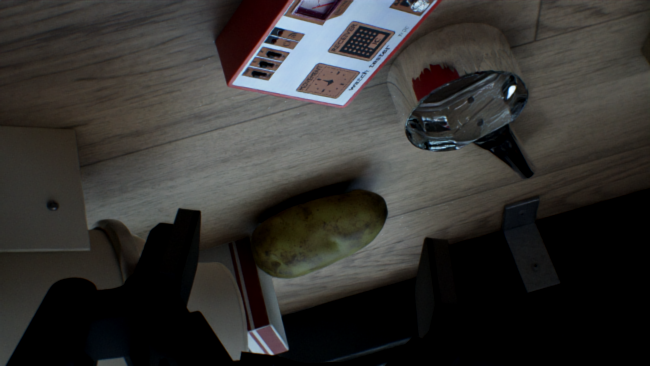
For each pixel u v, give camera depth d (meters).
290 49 0.457
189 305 0.495
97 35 0.456
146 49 0.474
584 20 0.553
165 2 0.449
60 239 0.472
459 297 0.256
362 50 0.472
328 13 0.444
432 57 0.516
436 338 0.230
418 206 0.709
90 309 0.225
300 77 0.479
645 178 0.773
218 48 0.478
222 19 0.470
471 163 0.671
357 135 0.598
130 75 0.489
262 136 0.571
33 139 0.500
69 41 0.455
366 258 0.767
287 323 0.822
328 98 0.501
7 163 0.484
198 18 0.464
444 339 0.230
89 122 0.514
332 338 0.811
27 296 0.442
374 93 0.562
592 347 0.726
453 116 0.579
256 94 0.532
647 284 0.746
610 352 0.722
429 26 0.519
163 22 0.460
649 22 0.573
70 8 0.436
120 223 0.506
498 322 0.744
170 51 0.480
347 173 0.637
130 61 0.479
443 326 0.235
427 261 0.267
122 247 0.480
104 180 0.568
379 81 0.552
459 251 0.779
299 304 0.815
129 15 0.450
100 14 0.444
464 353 0.226
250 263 0.667
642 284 0.747
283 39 0.449
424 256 0.274
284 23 0.439
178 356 0.204
